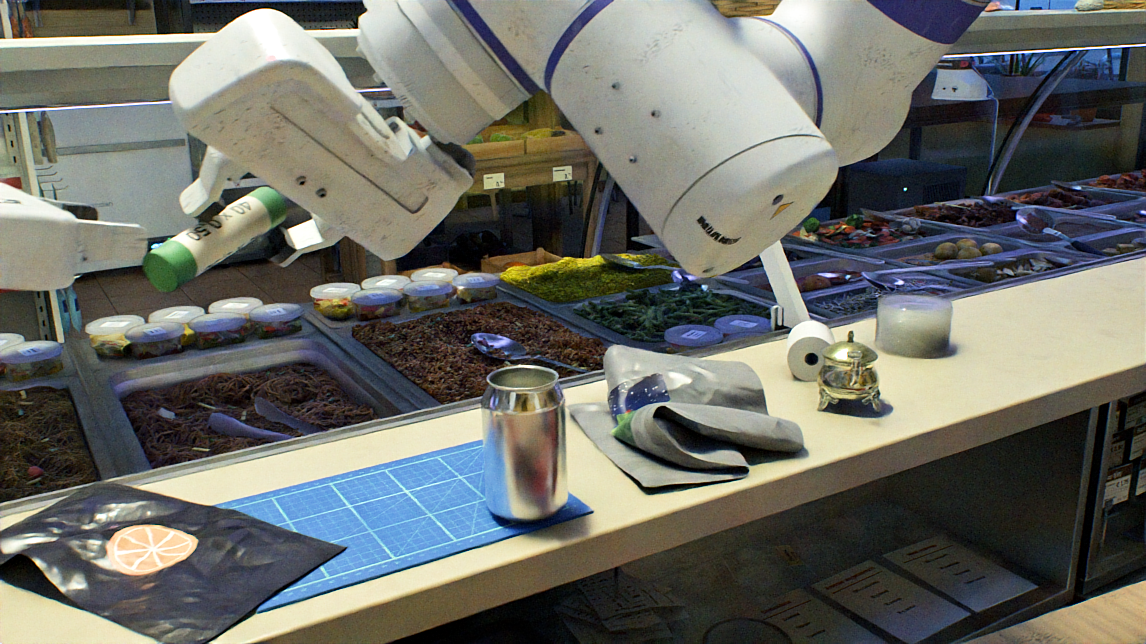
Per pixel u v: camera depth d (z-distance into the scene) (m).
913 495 1.401
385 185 0.637
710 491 0.861
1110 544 1.307
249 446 1.193
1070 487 1.189
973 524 1.320
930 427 0.982
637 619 1.054
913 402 1.044
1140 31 1.963
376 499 0.854
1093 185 2.718
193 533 0.804
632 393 0.984
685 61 0.512
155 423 1.301
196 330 1.605
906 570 1.263
